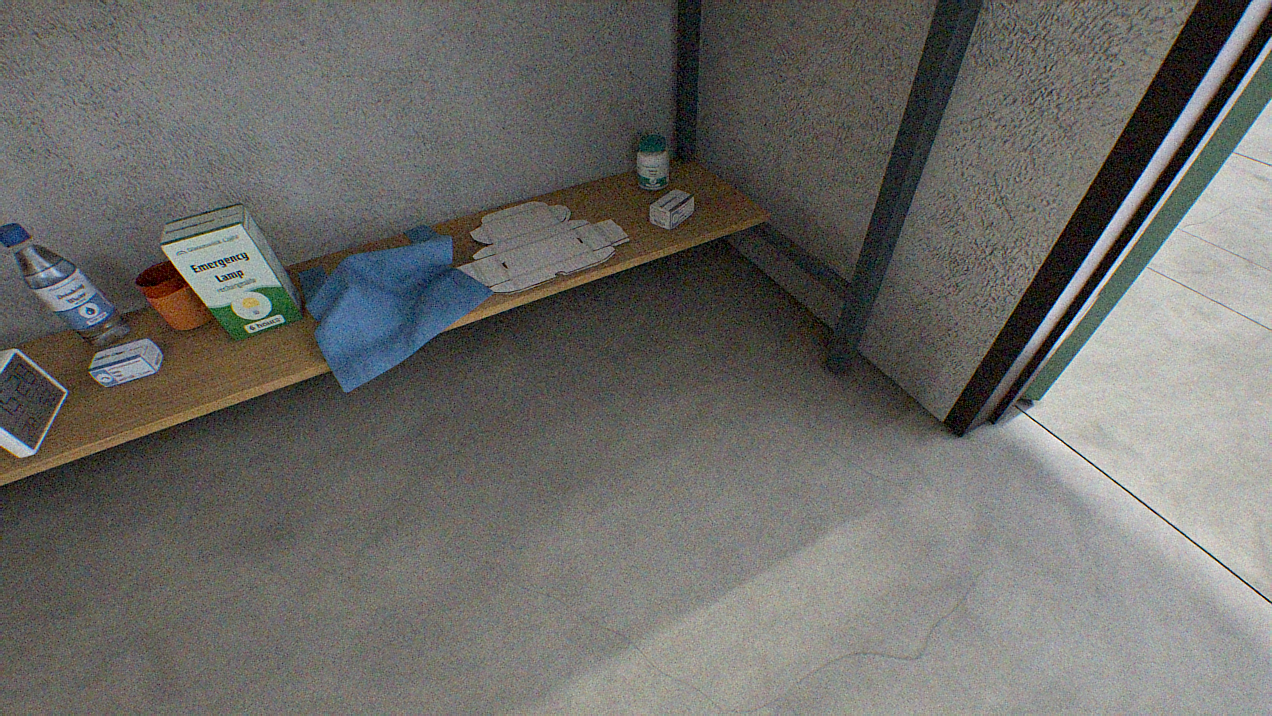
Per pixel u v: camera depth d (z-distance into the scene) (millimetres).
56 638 668
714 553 746
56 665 643
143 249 867
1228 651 617
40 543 770
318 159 920
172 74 751
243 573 737
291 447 901
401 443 903
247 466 873
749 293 1182
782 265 1164
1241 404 903
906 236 835
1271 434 853
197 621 687
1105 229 579
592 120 1132
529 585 720
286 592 717
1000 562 719
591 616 688
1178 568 698
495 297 878
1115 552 720
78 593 714
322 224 991
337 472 862
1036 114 601
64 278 738
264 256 765
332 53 834
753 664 640
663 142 1076
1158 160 530
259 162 877
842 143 886
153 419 699
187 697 620
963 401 846
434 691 626
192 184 847
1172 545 723
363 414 953
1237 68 482
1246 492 776
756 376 996
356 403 973
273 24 775
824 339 1065
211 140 824
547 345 1075
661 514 794
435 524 790
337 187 964
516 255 952
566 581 723
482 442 901
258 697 621
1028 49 584
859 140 851
